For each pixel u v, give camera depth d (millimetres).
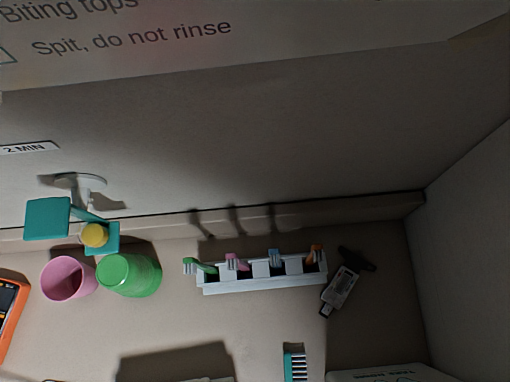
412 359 530
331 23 186
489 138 337
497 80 252
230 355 551
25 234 309
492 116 304
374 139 331
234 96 247
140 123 272
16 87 217
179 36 187
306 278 568
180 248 603
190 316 572
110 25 176
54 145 293
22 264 617
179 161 346
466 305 410
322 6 175
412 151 366
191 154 333
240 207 511
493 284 353
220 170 377
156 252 604
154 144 308
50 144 290
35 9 164
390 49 212
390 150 359
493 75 246
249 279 519
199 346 558
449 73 240
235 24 182
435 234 474
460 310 426
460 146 363
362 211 513
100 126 272
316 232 592
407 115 291
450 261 439
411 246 566
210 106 257
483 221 360
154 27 180
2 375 570
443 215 446
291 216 510
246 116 274
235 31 186
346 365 535
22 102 235
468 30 199
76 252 615
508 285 330
